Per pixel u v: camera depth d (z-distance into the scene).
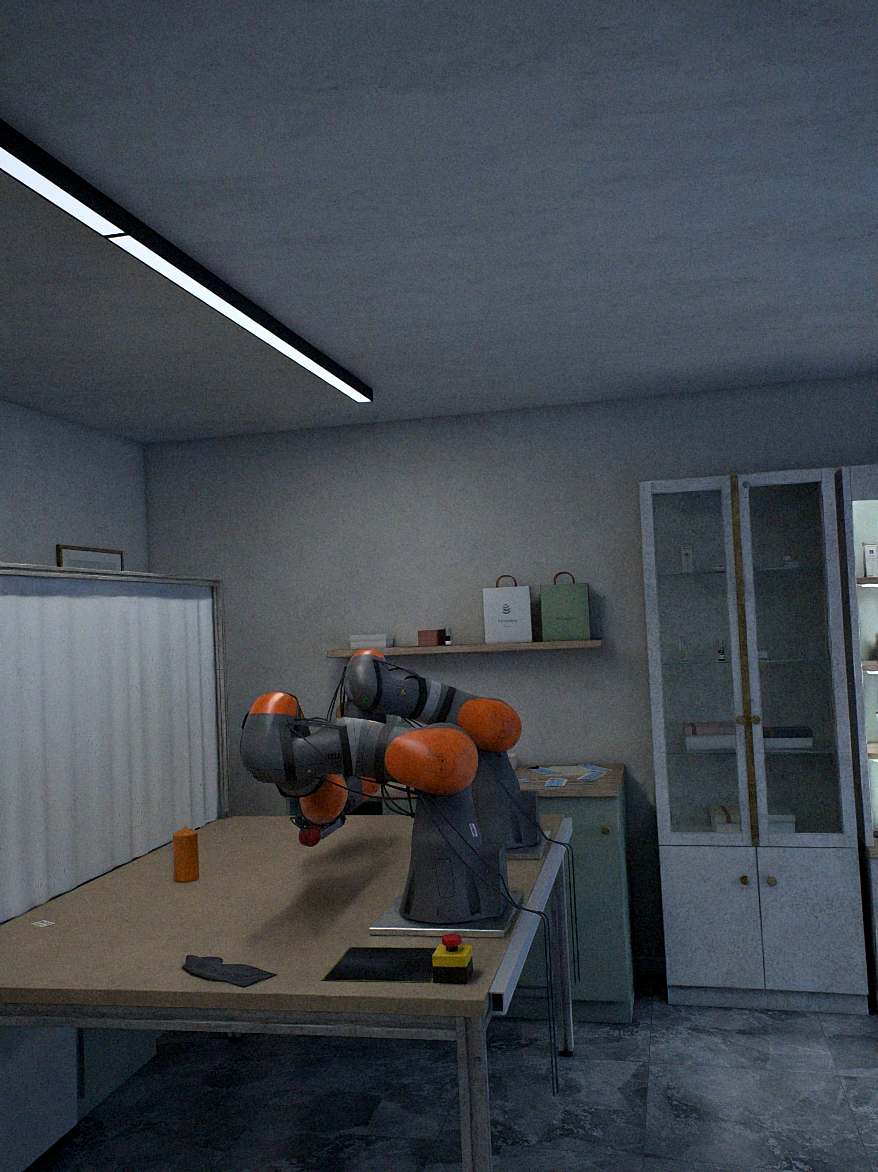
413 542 4.563
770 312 3.183
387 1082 3.394
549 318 3.124
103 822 3.053
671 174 2.142
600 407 4.383
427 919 2.326
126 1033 3.413
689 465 4.291
